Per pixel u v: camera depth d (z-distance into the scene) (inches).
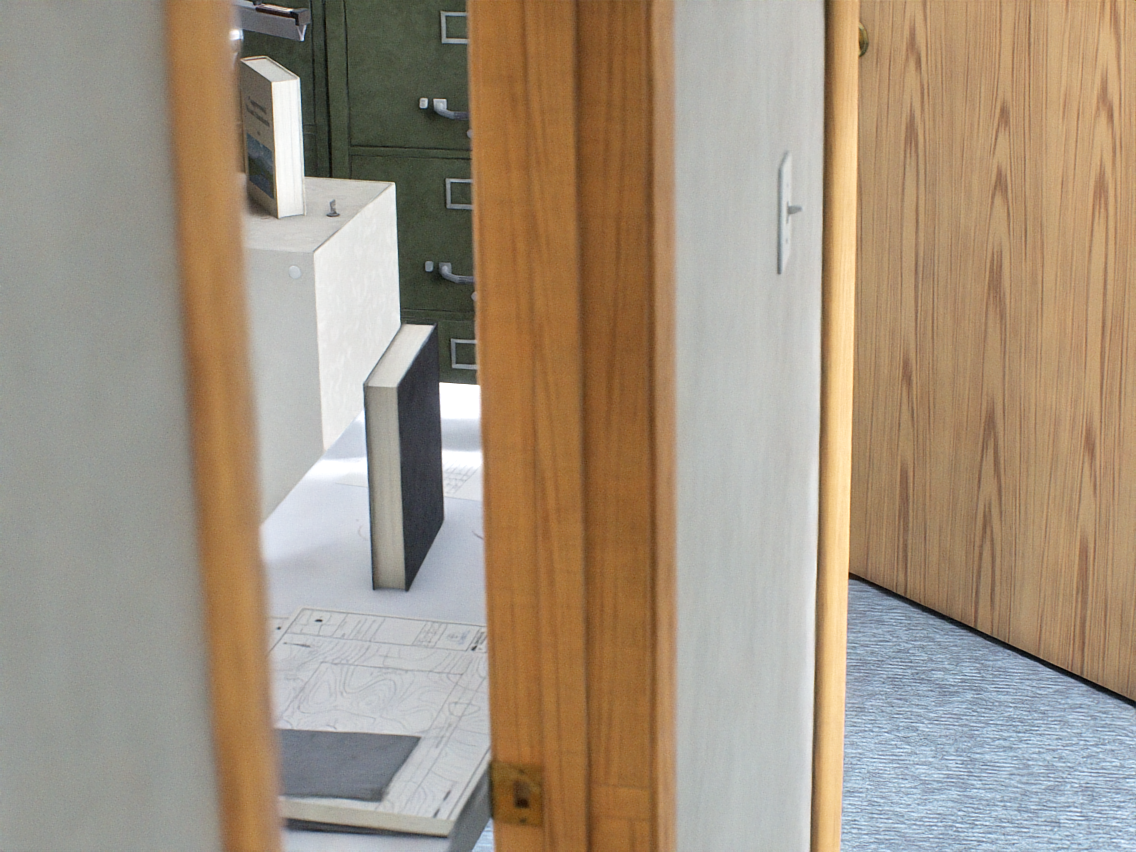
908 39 176.61
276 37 198.73
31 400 35.91
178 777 42.69
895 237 182.23
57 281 36.56
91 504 38.33
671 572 87.51
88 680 38.56
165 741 41.99
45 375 36.34
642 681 87.80
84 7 36.81
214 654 43.81
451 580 128.26
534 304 83.34
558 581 86.57
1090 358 171.42
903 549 189.25
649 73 80.65
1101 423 172.07
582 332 83.82
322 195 188.67
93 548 38.50
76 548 37.84
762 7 106.04
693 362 93.42
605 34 80.26
